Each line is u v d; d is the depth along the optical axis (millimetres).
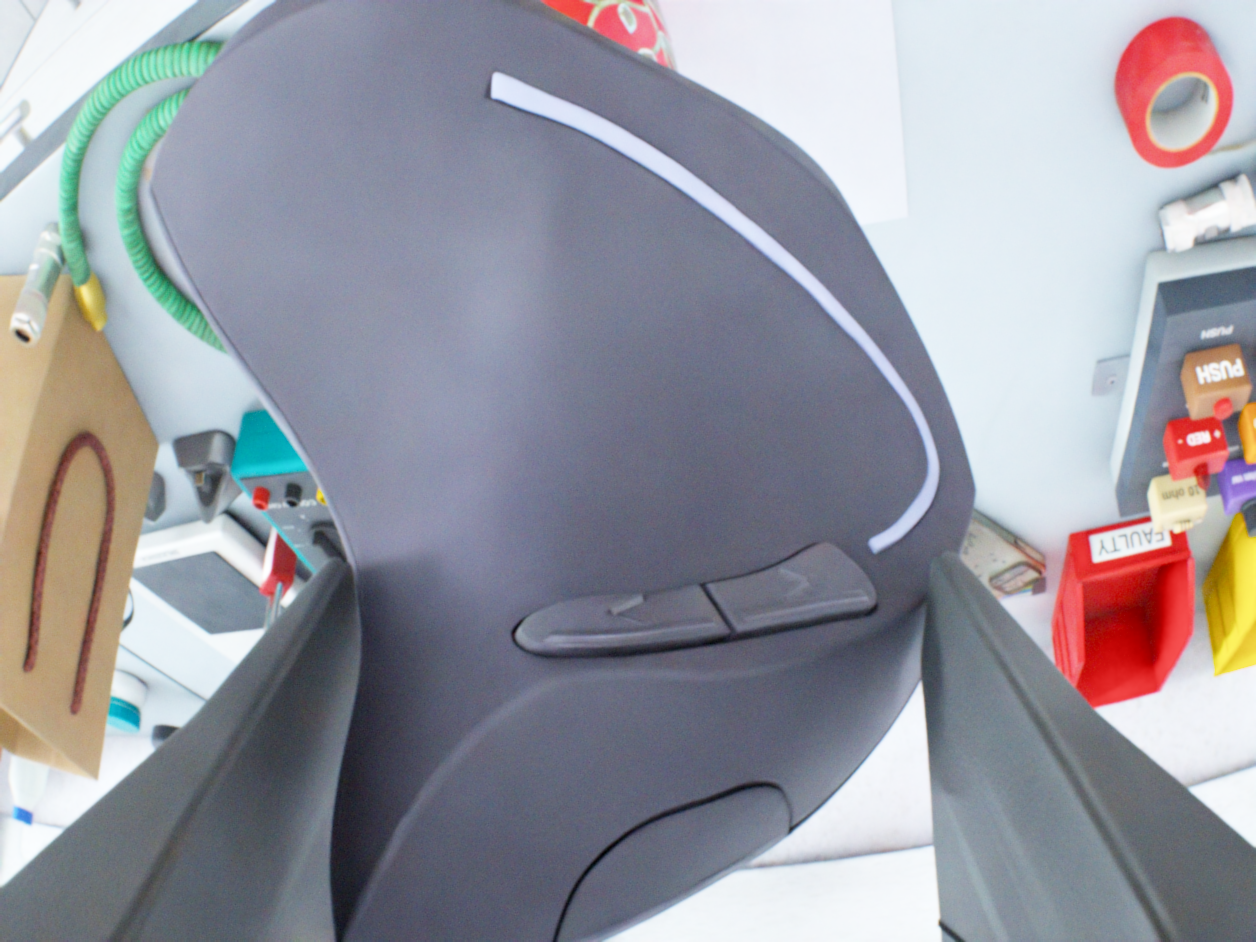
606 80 92
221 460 542
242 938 62
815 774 90
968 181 375
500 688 74
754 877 804
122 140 350
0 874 1189
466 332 96
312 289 95
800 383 102
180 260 94
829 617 87
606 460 91
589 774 75
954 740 84
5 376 385
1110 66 315
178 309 429
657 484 90
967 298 436
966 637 82
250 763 66
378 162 91
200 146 90
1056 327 448
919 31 317
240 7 306
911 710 851
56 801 1250
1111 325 443
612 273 96
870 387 107
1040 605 732
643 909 80
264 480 511
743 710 79
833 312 106
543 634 77
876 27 316
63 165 341
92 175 364
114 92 315
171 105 326
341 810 78
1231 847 50
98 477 460
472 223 94
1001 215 389
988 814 75
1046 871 63
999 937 70
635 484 90
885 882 757
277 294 95
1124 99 312
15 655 364
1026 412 510
